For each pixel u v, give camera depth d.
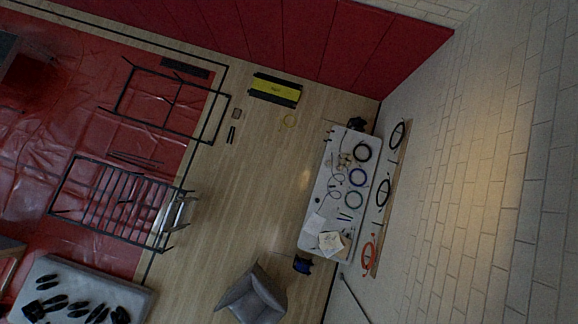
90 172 3.977
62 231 3.814
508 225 1.179
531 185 1.129
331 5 2.461
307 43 3.203
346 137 3.369
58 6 4.498
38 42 4.367
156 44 4.386
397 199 2.427
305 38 3.114
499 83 1.537
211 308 3.648
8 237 3.788
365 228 3.042
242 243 3.812
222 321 3.619
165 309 3.639
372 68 3.287
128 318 3.418
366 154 3.331
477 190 1.441
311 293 3.698
